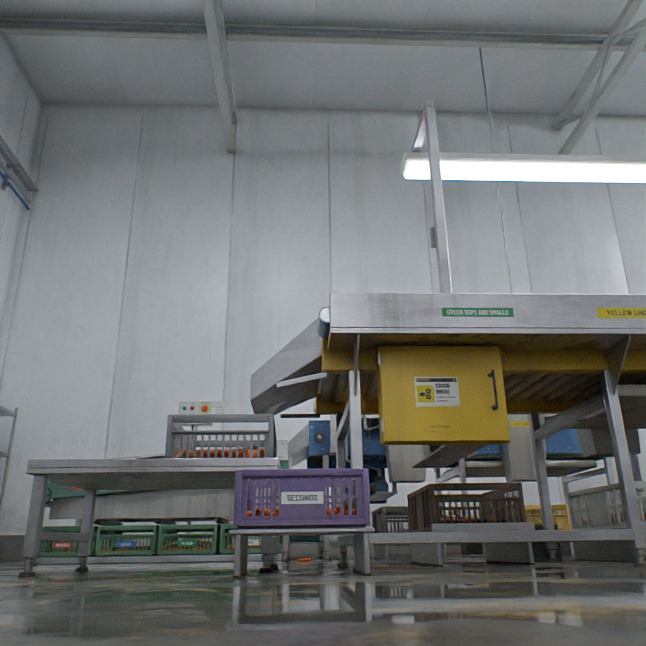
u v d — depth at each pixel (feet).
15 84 22.809
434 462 9.094
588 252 24.011
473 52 22.985
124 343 21.779
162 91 24.699
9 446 19.538
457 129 25.777
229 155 24.765
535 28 21.960
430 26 21.808
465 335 7.126
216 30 18.969
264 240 23.493
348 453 14.288
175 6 20.852
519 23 21.740
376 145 25.289
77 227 23.294
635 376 8.707
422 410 7.120
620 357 7.375
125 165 24.359
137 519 15.728
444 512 8.420
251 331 22.173
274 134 25.231
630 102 25.713
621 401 8.031
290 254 23.338
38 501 7.081
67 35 21.213
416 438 7.001
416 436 7.009
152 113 25.298
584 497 9.853
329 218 23.973
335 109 25.828
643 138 26.092
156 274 22.774
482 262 23.625
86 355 21.557
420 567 7.485
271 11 21.102
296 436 14.740
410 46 22.666
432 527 8.235
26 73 23.666
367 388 9.328
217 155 24.736
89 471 7.163
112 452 20.435
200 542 13.738
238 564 5.661
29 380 21.146
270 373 7.899
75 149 24.505
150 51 22.713
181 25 21.163
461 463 14.340
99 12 21.039
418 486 20.538
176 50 22.686
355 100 25.358
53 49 22.557
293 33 21.396
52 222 23.316
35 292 22.289
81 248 22.995
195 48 22.609
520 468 13.852
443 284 7.966
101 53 22.771
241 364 21.721
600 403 7.741
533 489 20.691
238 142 25.006
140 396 21.141
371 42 21.701
